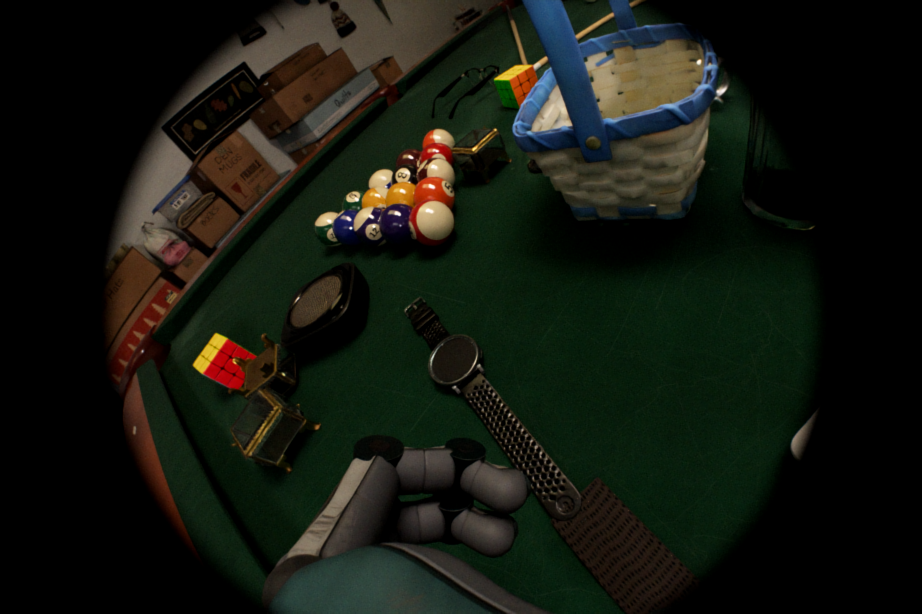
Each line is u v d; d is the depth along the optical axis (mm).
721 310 203
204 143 1700
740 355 182
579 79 171
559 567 162
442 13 3035
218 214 1568
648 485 167
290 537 244
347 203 498
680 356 200
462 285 337
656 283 238
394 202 431
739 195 248
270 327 479
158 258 1453
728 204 248
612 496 168
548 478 188
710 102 174
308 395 342
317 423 306
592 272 272
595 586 149
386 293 390
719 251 229
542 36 157
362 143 922
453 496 103
